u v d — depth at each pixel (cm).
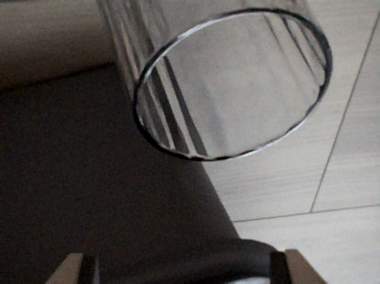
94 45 43.6
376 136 53.0
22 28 41.9
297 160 52.7
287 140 51.4
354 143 53.0
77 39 43.1
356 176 55.0
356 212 57.4
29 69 43.6
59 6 41.6
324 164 53.5
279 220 56.0
